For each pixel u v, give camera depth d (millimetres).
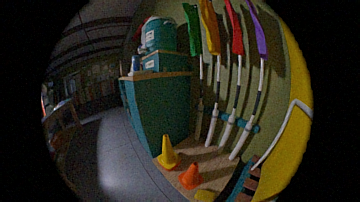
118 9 800
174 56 529
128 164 720
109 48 3253
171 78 548
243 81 381
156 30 419
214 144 671
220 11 262
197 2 313
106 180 429
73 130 665
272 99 254
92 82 4203
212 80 546
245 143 436
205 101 644
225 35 347
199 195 261
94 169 476
